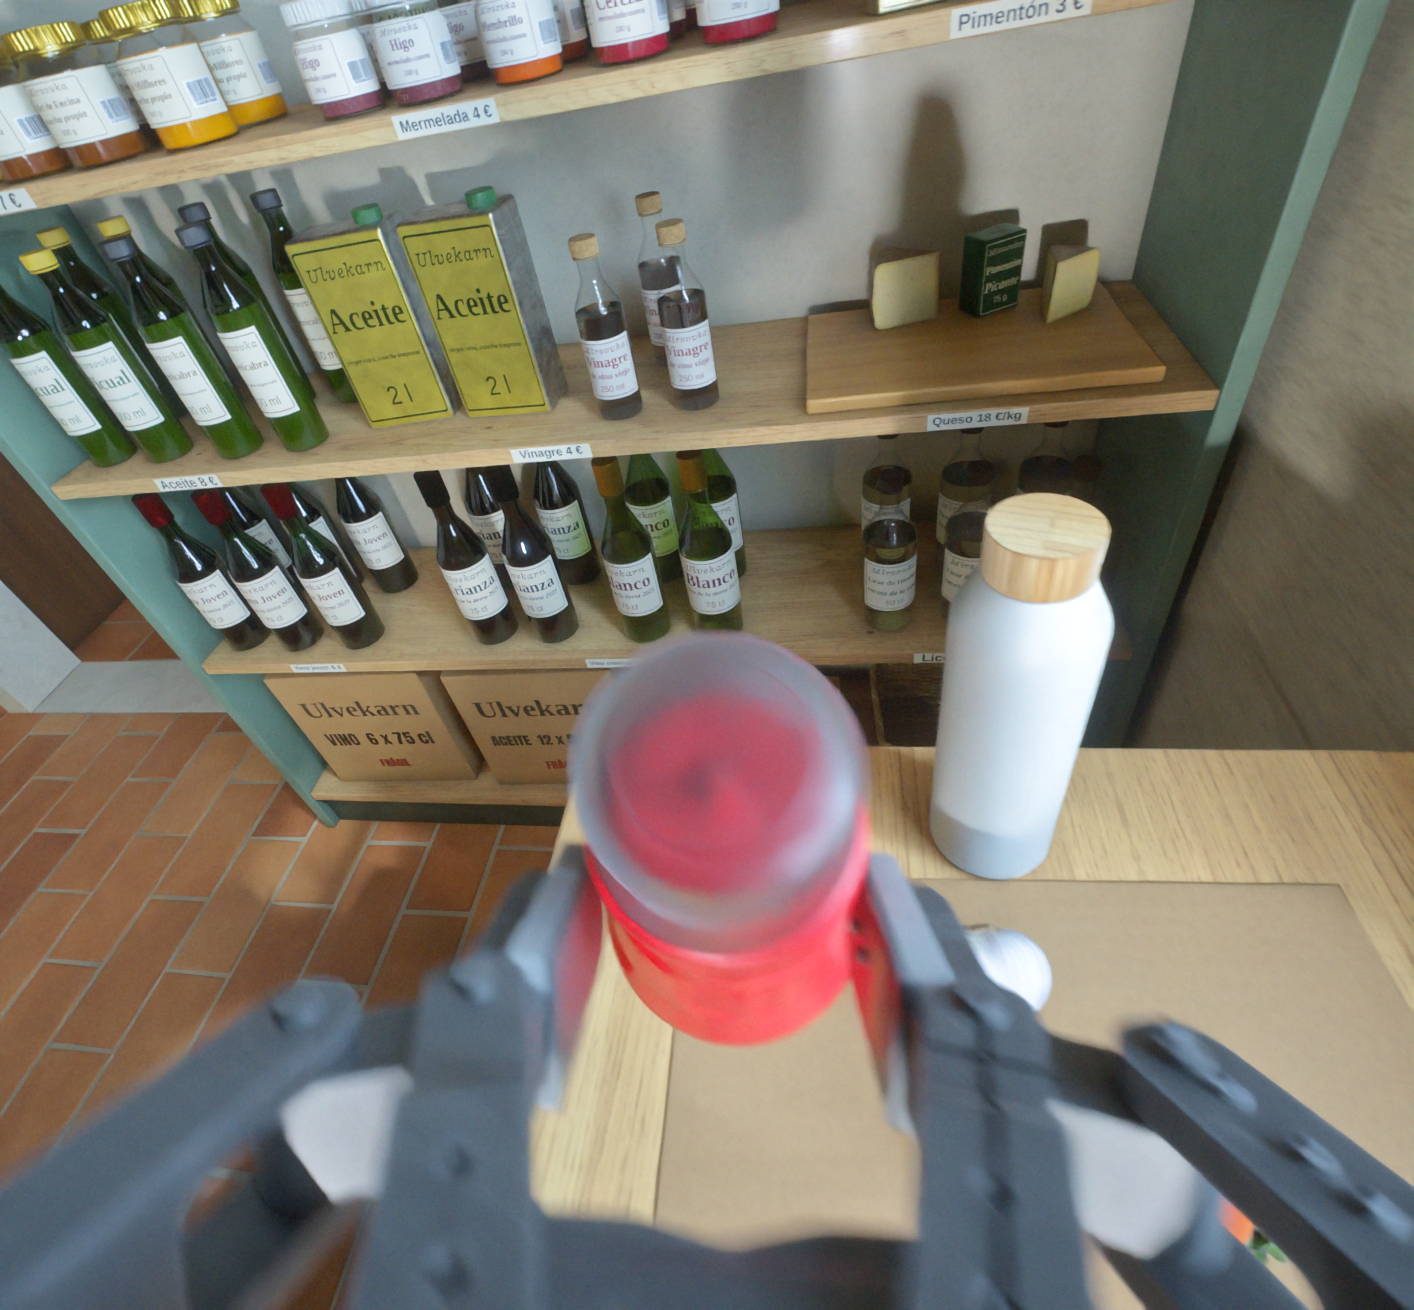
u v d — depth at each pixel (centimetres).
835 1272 5.7
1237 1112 7.1
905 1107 9.5
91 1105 127.7
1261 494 77.8
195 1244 7.8
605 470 96.5
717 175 95.1
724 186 95.8
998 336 87.1
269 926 147.6
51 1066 133.9
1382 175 59.5
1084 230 93.8
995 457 116.5
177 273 113.7
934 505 123.8
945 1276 5.1
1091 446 113.1
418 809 156.4
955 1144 6.1
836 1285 5.6
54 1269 5.6
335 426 104.2
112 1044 135.0
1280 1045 34.4
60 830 176.0
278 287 113.1
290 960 141.4
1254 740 80.5
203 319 118.4
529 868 147.5
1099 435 110.4
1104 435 108.3
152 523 114.3
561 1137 36.4
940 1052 7.9
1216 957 37.5
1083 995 37.2
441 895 146.3
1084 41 81.6
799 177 94.0
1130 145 87.3
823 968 15.6
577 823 49.5
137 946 149.2
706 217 98.6
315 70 68.4
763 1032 17.0
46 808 181.7
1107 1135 7.7
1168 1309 7.4
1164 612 93.7
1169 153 85.0
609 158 95.4
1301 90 60.7
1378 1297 5.6
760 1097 36.2
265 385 93.1
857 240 98.1
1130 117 85.5
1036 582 29.0
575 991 10.9
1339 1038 34.3
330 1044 8.1
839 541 125.6
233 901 153.2
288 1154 8.0
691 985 14.3
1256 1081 7.5
